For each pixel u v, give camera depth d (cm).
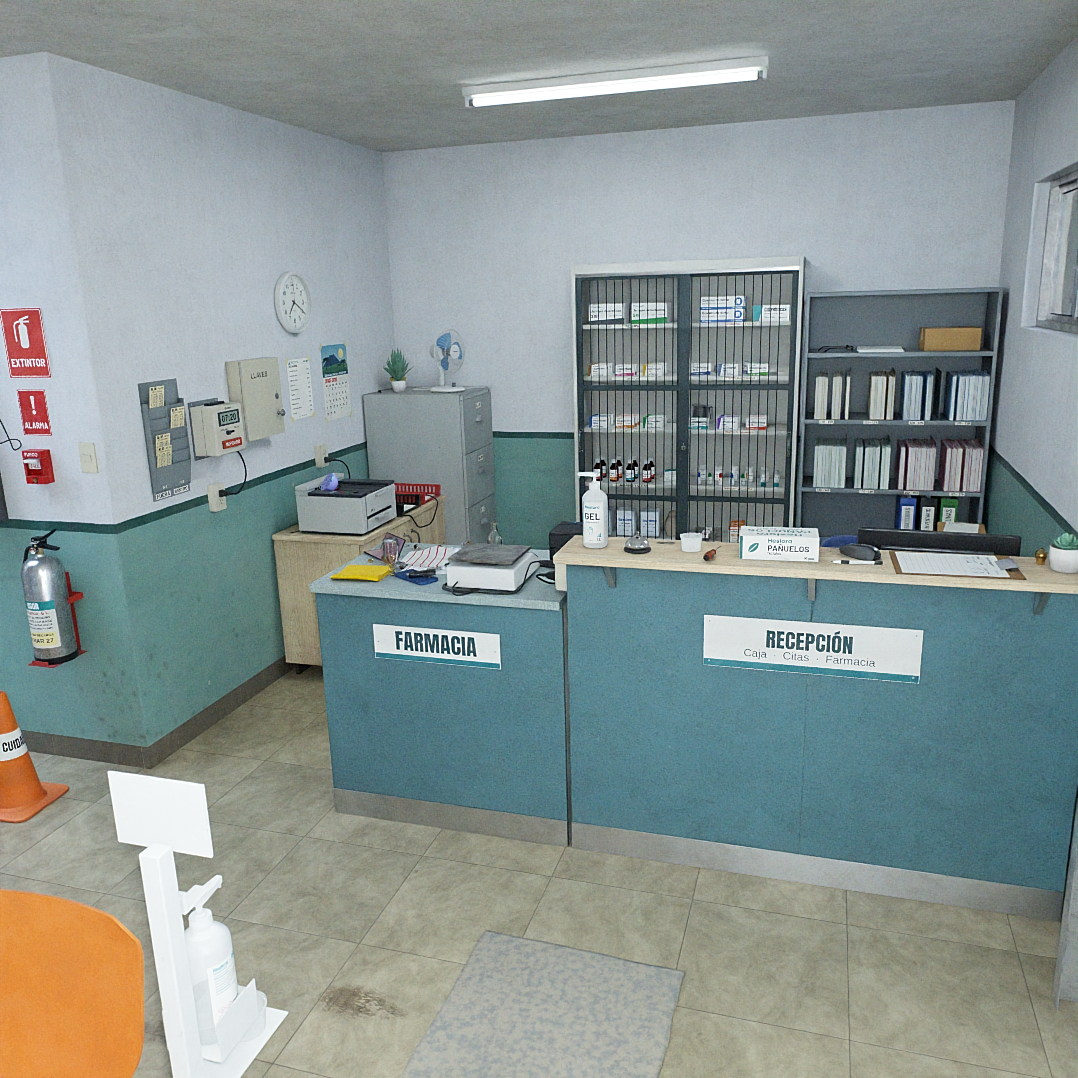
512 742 316.1
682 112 456.8
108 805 355.7
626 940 272.7
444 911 288.1
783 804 292.2
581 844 317.5
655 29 311.1
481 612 307.3
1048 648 257.3
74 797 362.2
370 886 301.5
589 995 251.1
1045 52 358.9
